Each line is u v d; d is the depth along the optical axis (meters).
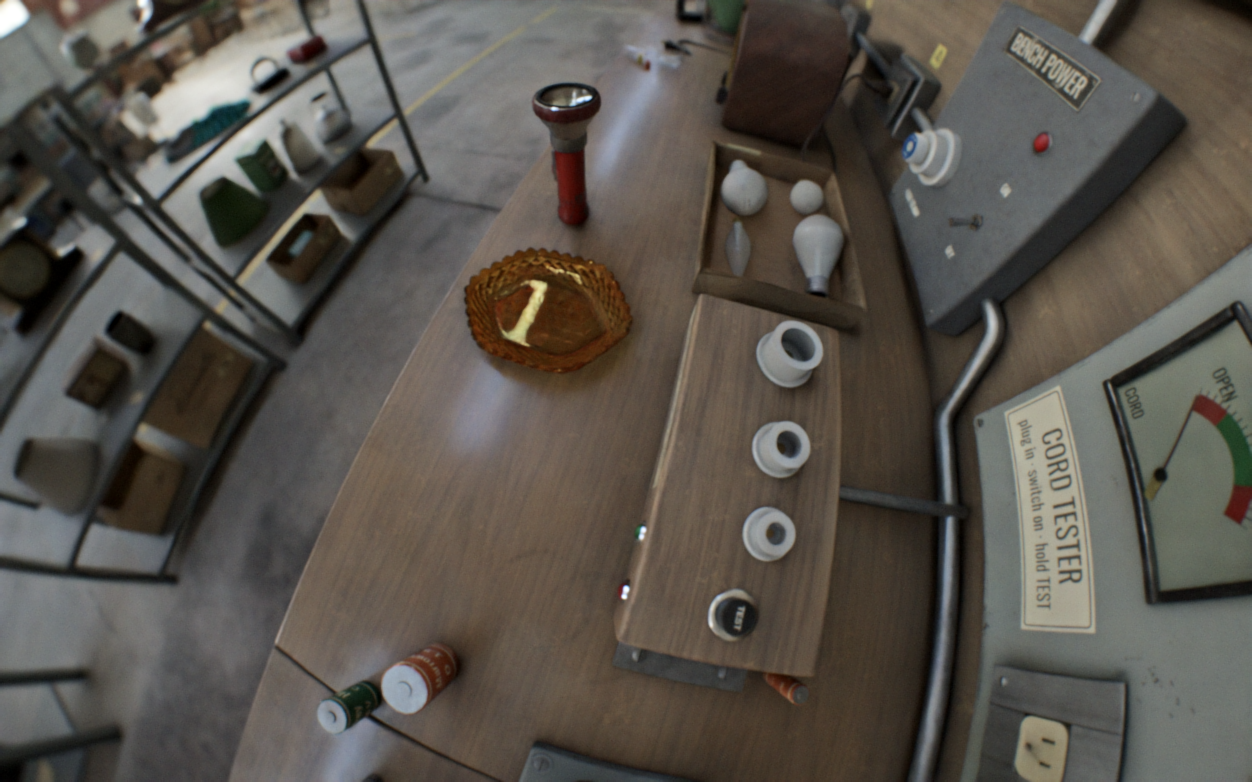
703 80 0.678
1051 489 0.127
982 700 0.103
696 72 0.702
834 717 0.165
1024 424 0.163
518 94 2.507
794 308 0.348
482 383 0.324
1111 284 0.125
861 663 0.186
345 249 1.519
